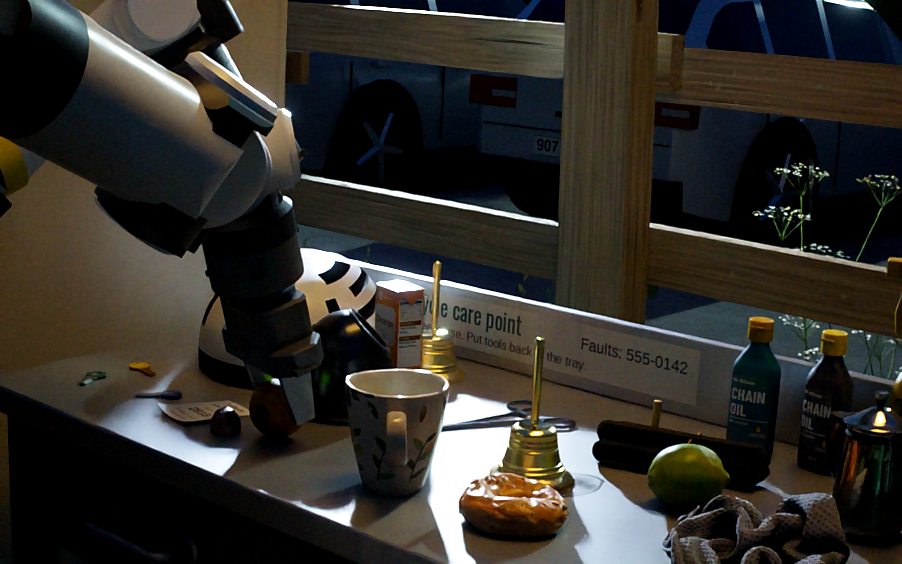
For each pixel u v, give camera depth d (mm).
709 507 1156
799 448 1368
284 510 1212
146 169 901
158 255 1795
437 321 1631
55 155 862
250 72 1857
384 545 1136
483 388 1598
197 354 1678
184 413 1436
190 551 1347
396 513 1199
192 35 1338
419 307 1532
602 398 1581
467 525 1180
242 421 1430
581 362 1605
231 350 1368
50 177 1652
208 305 1616
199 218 983
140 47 1314
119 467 1416
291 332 1315
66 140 847
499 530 1151
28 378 1536
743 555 1084
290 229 1293
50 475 1505
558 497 1187
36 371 1565
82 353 1731
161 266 1802
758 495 1284
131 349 1684
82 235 1701
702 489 1213
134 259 1767
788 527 1105
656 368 1539
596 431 1458
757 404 1379
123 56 862
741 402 1386
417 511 1206
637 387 1559
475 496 1169
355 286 1693
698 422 1506
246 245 1268
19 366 1663
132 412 1437
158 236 965
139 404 1466
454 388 1592
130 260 1763
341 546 1170
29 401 1463
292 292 1324
